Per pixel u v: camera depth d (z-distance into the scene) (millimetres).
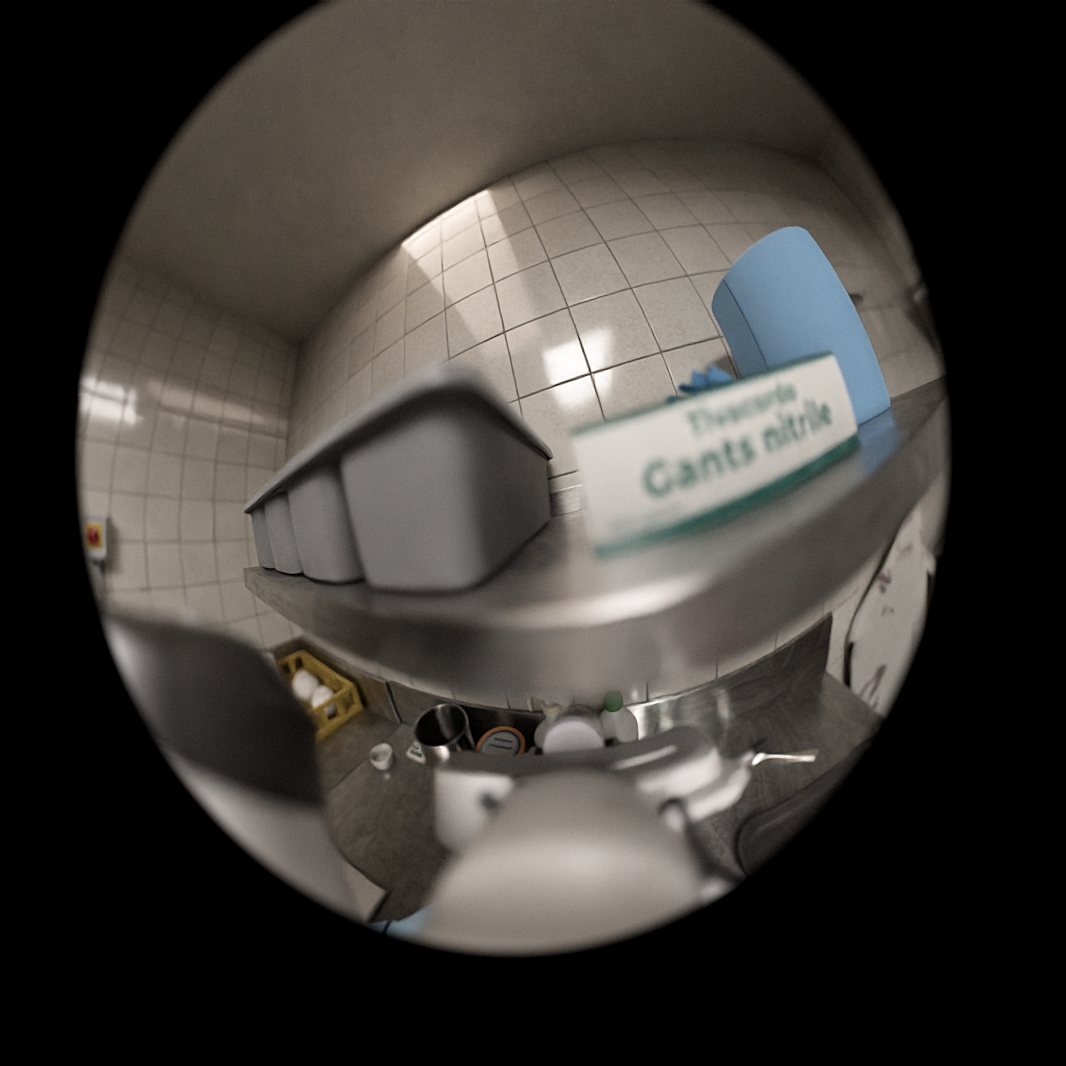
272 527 190
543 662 63
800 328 111
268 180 250
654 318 374
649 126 366
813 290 87
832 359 58
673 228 371
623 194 423
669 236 373
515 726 345
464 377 104
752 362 185
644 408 106
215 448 482
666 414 100
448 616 79
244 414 632
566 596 76
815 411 64
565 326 434
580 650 60
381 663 86
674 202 372
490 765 96
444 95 283
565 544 161
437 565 107
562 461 405
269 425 763
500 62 215
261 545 215
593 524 106
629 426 106
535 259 480
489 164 528
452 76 234
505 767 94
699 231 346
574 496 385
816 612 172
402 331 598
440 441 110
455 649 74
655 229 387
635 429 105
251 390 672
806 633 169
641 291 387
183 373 328
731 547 57
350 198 476
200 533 364
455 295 545
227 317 512
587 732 123
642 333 380
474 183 586
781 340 135
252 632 452
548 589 87
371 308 690
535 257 481
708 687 238
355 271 756
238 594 454
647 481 100
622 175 430
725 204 317
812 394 66
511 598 86
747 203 288
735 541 59
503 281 500
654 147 403
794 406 71
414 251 659
